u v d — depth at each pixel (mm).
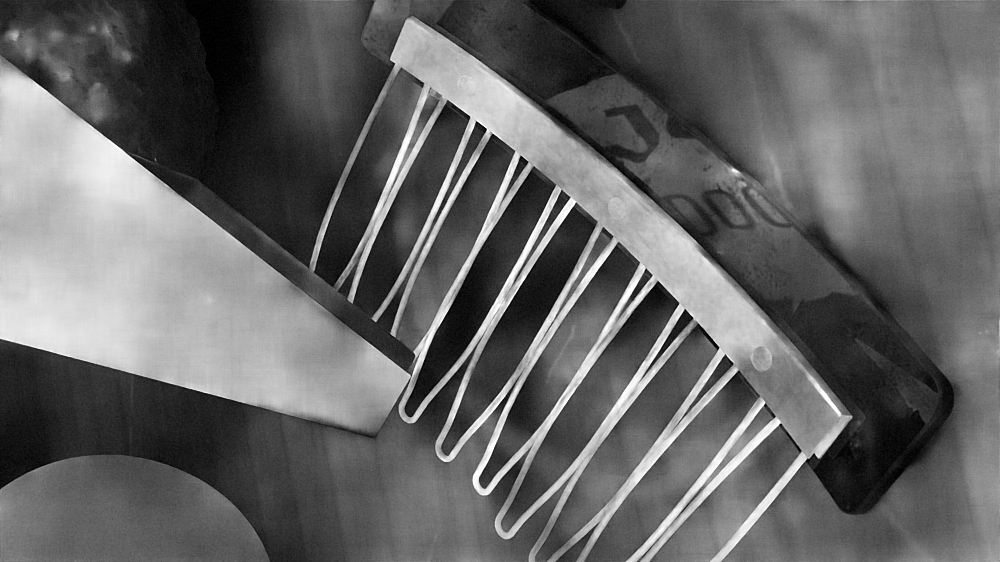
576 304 148
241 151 188
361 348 104
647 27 139
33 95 74
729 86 133
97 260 81
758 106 131
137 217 82
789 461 131
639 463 144
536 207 151
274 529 189
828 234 127
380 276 170
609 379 146
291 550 187
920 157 120
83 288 81
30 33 150
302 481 184
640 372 136
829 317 118
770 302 124
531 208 152
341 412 105
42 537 159
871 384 114
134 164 81
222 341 92
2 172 74
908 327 122
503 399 157
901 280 122
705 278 129
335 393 104
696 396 138
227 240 89
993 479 117
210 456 198
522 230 153
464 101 147
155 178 83
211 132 178
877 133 122
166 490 171
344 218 174
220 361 92
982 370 117
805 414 118
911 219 121
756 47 130
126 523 163
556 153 141
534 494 155
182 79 169
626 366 144
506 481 158
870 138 123
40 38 151
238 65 187
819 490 129
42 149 75
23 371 235
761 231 125
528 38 142
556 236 150
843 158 125
